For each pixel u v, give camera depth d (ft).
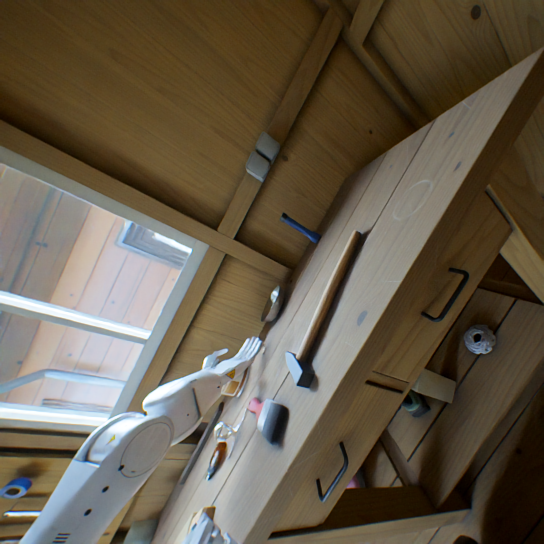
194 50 1.808
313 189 2.501
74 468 0.849
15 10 1.447
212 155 2.064
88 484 0.787
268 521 0.881
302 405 0.952
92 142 1.759
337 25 2.008
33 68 1.546
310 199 2.523
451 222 0.749
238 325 2.669
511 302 2.124
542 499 1.817
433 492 1.966
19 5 1.447
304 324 1.405
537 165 2.420
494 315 2.203
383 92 2.456
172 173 2.000
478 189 0.748
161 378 2.402
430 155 0.986
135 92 1.759
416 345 1.104
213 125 2.003
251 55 1.950
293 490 0.878
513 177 0.965
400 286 0.755
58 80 1.602
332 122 2.359
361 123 2.468
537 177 2.558
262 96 2.066
